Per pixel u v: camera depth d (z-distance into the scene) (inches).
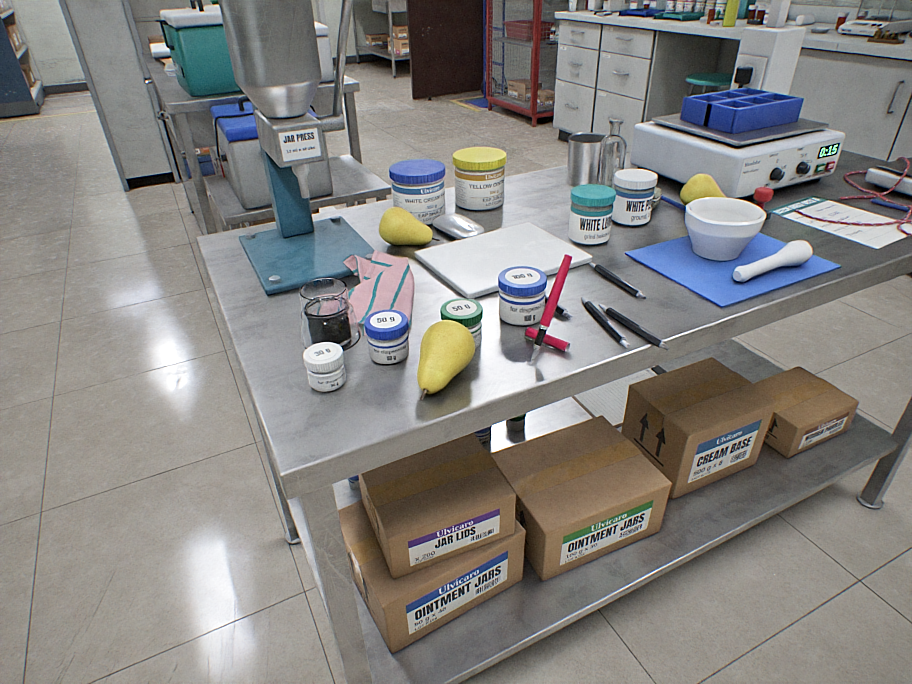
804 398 58.67
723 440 51.80
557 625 44.11
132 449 74.10
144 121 151.89
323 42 86.97
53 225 138.64
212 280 38.10
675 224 43.50
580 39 162.83
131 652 52.30
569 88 172.58
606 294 35.06
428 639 43.31
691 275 36.42
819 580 56.23
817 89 109.71
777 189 49.00
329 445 24.93
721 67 151.41
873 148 103.90
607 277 36.61
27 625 54.73
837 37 108.81
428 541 40.00
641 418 54.48
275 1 30.38
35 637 53.73
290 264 38.60
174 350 92.66
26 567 60.01
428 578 40.80
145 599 56.61
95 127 220.38
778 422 57.11
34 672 51.07
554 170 54.87
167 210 144.79
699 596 55.21
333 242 41.36
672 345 31.28
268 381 28.82
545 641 52.06
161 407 80.91
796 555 58.59
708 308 33.38
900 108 98.53
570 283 36.33
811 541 59.94
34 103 239.32
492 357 29.98
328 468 24.57
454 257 38.79
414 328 32.50
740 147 45.39
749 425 52.45
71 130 217.48
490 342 31.13
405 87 268.41
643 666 50.01
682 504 53.05
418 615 41.80
